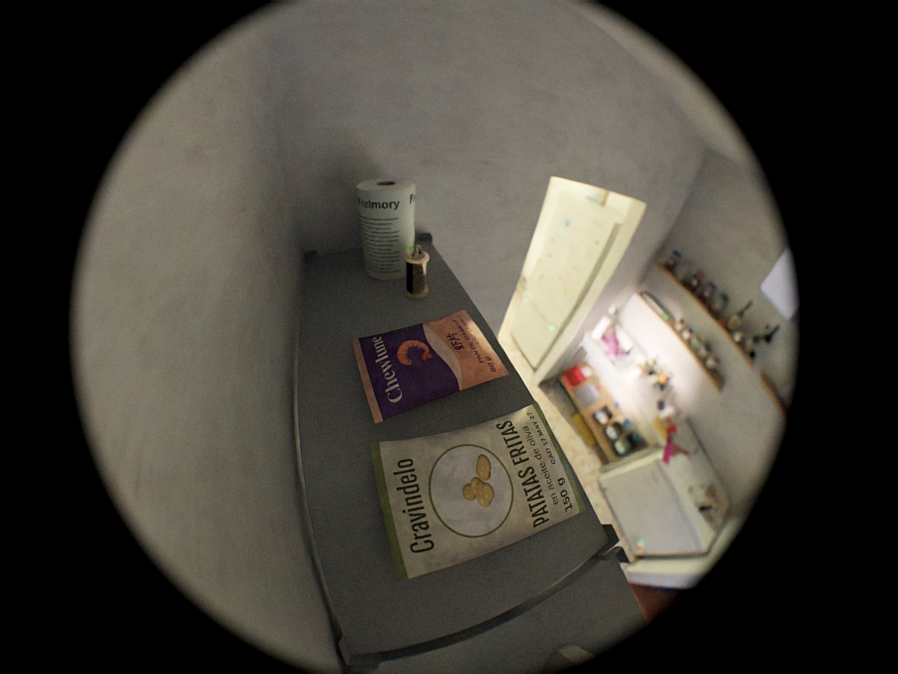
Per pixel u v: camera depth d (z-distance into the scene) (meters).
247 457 0.180
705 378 1.095
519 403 0.375
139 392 0.074
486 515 0.212
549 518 0.214
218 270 0.196
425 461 0.259
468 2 0.229
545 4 0.222
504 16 0.264
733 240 0.753
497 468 0.250
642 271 1.521
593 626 0.116
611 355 1.699
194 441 0.114
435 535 0.200
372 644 0.120
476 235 0.820
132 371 0.071
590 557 0.209
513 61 0.377
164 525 0.053
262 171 0.322
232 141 0.196
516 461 0.258
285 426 0.303
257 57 0.185
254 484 0.172
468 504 0.219
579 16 0.238
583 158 0.669
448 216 0.729
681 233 1.155
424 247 0.702
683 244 1.166
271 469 0.218
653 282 1.529
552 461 0.266
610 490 1.526
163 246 0.106
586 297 1.626
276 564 0.134
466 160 0.598
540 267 2.127
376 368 0.360
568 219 1.634
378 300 0.525
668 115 0.515
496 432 0.287
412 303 0.525
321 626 0.120
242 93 0.184
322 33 0.230
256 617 0.066
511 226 0.835
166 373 0.103
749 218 0.584
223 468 0.136
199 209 0.152
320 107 0.372
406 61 0.343
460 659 0.109
